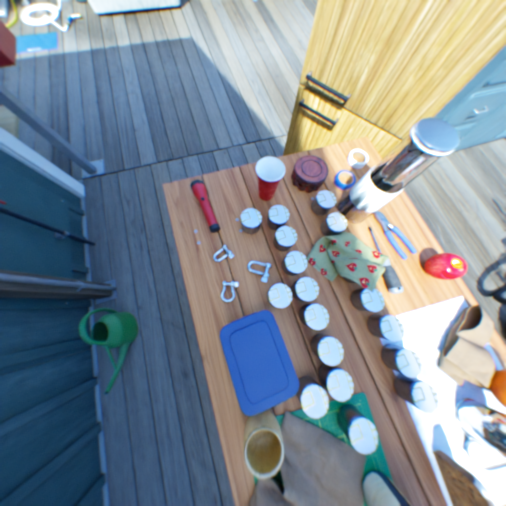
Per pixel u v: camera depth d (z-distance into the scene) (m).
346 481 0.332
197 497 0.886
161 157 1.476
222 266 0.462
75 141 1.479
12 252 0.799
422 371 0.413
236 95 1.736
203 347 0.405
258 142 1.576
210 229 0.466
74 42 1.842
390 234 0.498
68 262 1.051
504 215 1.481
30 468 0.663
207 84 1.760
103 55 1.806
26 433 0.681
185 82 1.753
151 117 1.597
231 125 1.619
